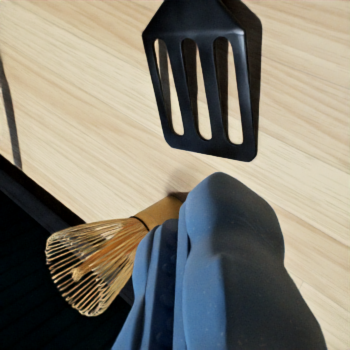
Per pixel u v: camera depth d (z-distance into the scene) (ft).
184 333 0.209
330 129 0.785
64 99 1.330
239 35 0.787
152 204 1.123
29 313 6.150
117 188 1.317
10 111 1.593
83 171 1.413
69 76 1.267
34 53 1.344
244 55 0.801
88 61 1.182
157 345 0.235
